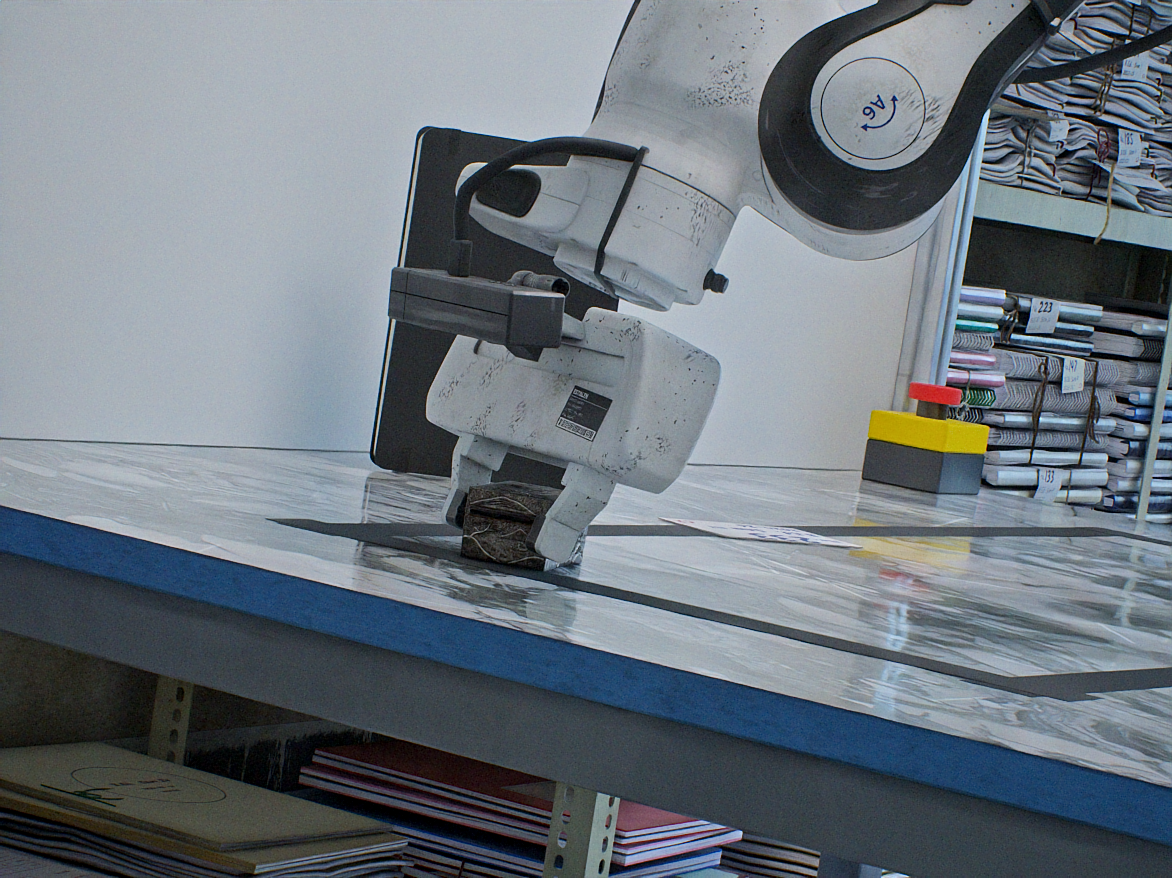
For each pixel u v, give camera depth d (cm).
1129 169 361.1
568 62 232.1
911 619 172.1
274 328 211.5
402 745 318.3
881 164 159.2
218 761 327.5
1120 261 493.3
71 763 296.6
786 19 169.7
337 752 309.4
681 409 163.1
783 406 262.8
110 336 199.5
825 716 136.8
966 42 160.9
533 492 170.8
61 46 192.2
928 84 159.8
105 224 197.5
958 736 133.6
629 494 219.7
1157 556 234.3
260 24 205.7
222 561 154.2
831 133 159.2
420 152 208.0
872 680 146.2
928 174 160.0
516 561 168.2
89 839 279.2
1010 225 448.8
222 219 205.8
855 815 137.1
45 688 303.7
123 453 195.8
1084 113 353.0
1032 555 220.0
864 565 196.4
